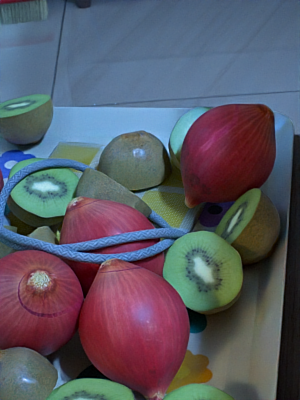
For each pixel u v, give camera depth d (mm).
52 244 656
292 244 754
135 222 674
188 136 748
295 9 2048
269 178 816
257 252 710
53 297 618
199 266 683
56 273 626
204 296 674
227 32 1986
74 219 679
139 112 883
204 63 1892
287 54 1897
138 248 666
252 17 2031
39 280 613
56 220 752
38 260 632
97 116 889
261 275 723
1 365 599
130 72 1887
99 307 612
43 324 620
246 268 731
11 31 2067
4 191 731
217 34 1982
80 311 642
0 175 776
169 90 1823
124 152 793
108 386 603
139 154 792
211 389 592
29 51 1988
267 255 727
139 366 607
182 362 660
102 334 607
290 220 777
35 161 763
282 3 2074
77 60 1941
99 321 609
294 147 856
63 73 1905
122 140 799
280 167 815
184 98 1797
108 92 1834
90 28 2047
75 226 675
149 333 604
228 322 687
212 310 671
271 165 745
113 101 1807
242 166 727
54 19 2094
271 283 704
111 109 887
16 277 621
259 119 736
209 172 732
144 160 792
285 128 851
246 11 2055
